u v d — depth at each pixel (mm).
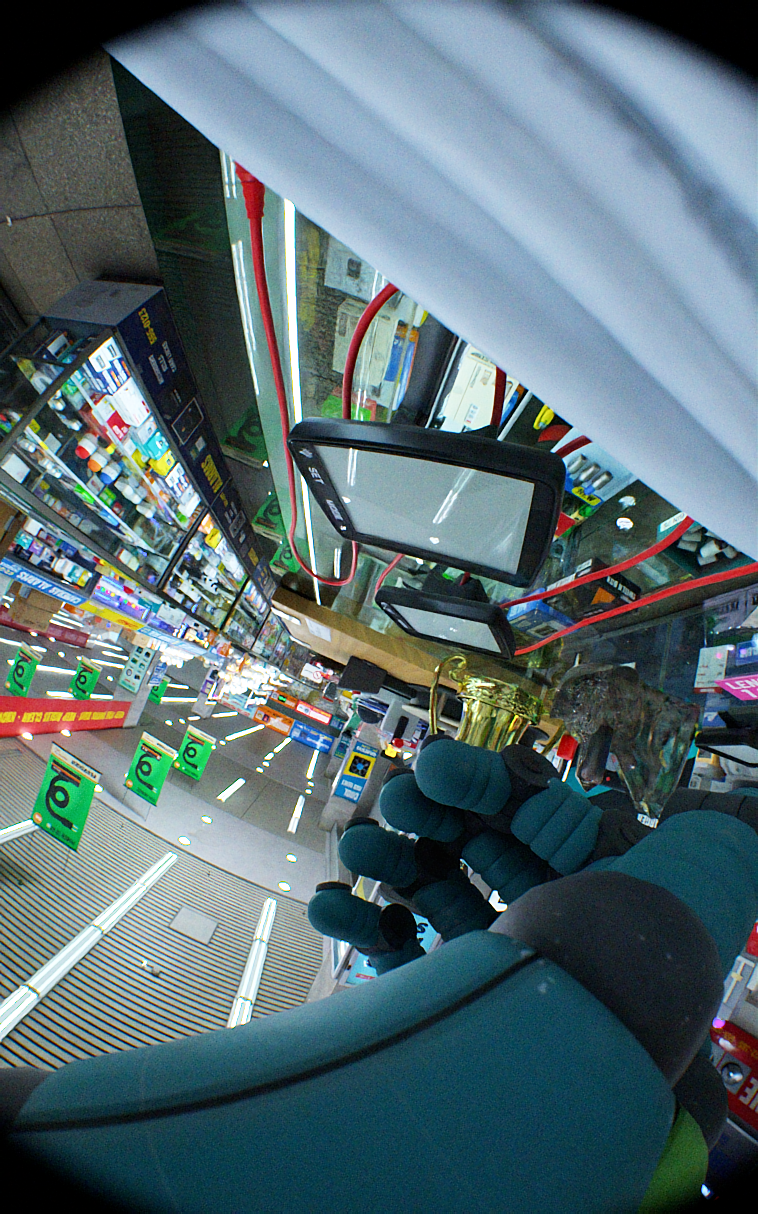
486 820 69
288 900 5347
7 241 572
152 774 5599
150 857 4511
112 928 2696
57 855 3179
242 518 2532
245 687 6538
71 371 717
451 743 70
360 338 80
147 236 674
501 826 68
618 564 125
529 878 65
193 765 7902
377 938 68
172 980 2479
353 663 506
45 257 701
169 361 1090
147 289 814
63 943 2053
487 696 290
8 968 1359
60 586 2445
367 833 77
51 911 2314
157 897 3721
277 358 93
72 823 3179
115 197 513
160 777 5599
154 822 5533
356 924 67
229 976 2971
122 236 664
